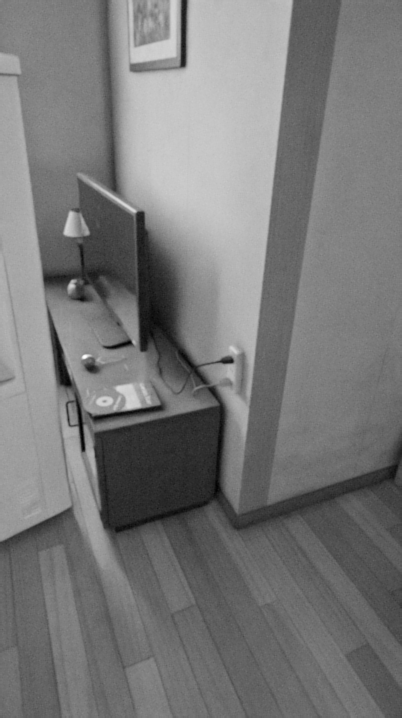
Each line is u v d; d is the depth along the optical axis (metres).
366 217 1.104
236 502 1.433
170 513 1.497
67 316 1.823
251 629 1.194
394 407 1.511
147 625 1.193
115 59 1.828
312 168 0.985
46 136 1.952
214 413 1.343
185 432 1.331
